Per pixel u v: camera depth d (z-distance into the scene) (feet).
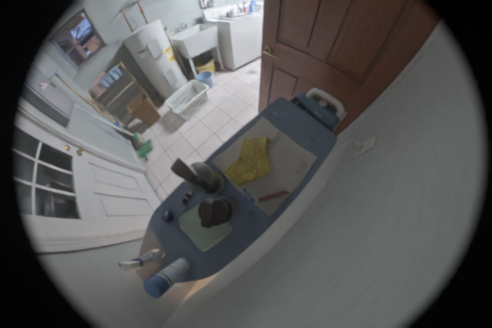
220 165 1.713
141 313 0.529
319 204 1.288
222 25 4.077
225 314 0.557
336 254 0.521
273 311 0.404
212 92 6.004
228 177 1.658
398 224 0.307
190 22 4.178
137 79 4.578
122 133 4.515
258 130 1.889
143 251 1.247
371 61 1.189
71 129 1.473
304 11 1.193
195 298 1.161
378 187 0.614
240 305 0.610
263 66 2.861
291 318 0.295
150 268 1.154
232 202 1.152
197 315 0.667
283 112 2.006
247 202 1.551
